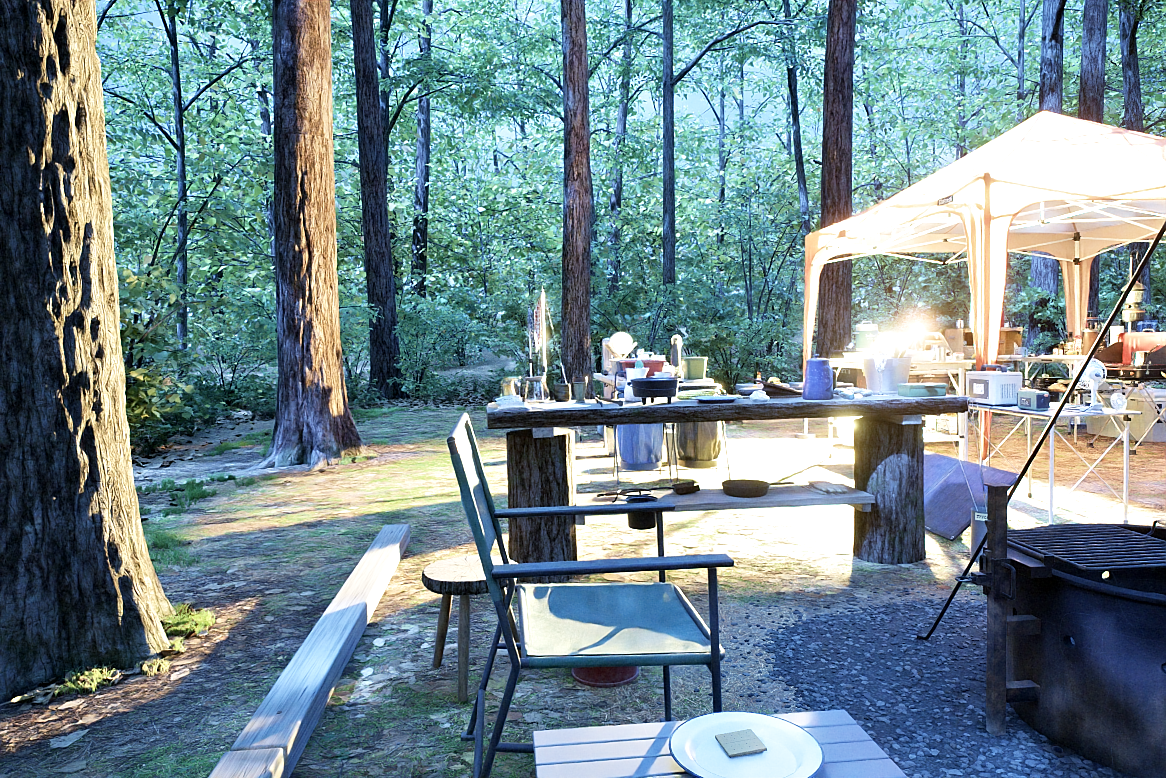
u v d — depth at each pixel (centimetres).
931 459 481.8
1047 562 198.0
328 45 718.6
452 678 252.9
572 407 347.6
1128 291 218.2
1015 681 211.6
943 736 208.9
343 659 261.0
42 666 253.7
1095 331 739.3
